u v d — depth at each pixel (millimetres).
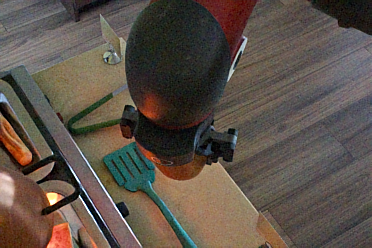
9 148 1135
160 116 598
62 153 1165
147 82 554
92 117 1284
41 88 1322
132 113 777
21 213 827
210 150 806
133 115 776
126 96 1317
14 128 1181
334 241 2119
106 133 1262
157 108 582
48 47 2571
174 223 1125
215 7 559
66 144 1176
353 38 2646
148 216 1160
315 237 2125
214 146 820
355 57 2586
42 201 879
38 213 858
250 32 2651
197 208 1172
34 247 848
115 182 1199
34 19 2656
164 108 578
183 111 580
